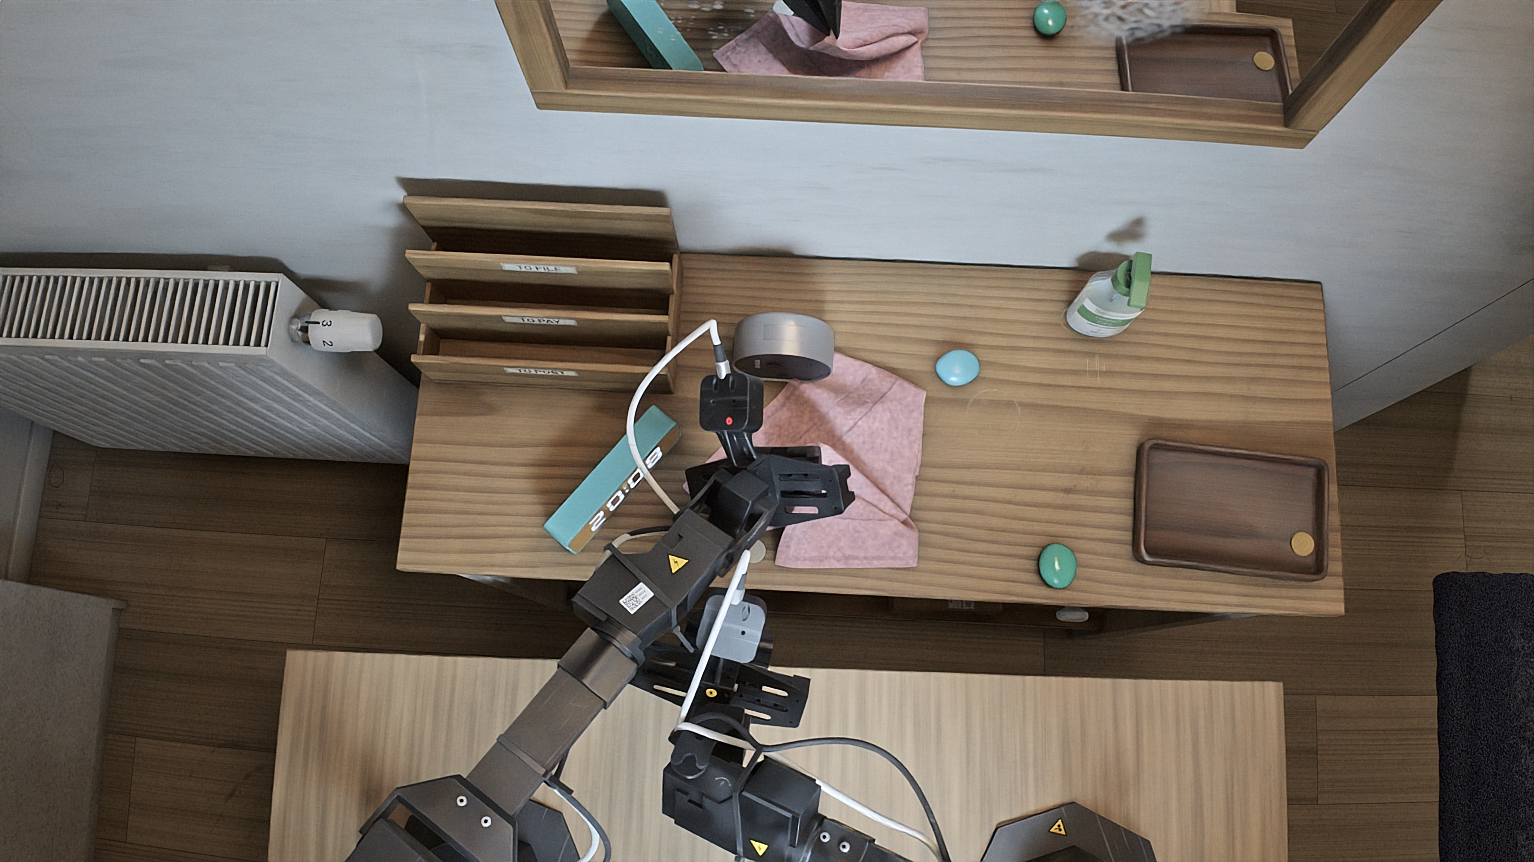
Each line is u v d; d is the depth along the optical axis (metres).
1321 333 1.099
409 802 0.676
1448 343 1.277
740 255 1.119
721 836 0.748
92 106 0.867
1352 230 0.993
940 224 1.034
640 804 1.074
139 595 1.844
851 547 1.038
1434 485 1.894
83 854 1.660
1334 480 1.062
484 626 1.834
